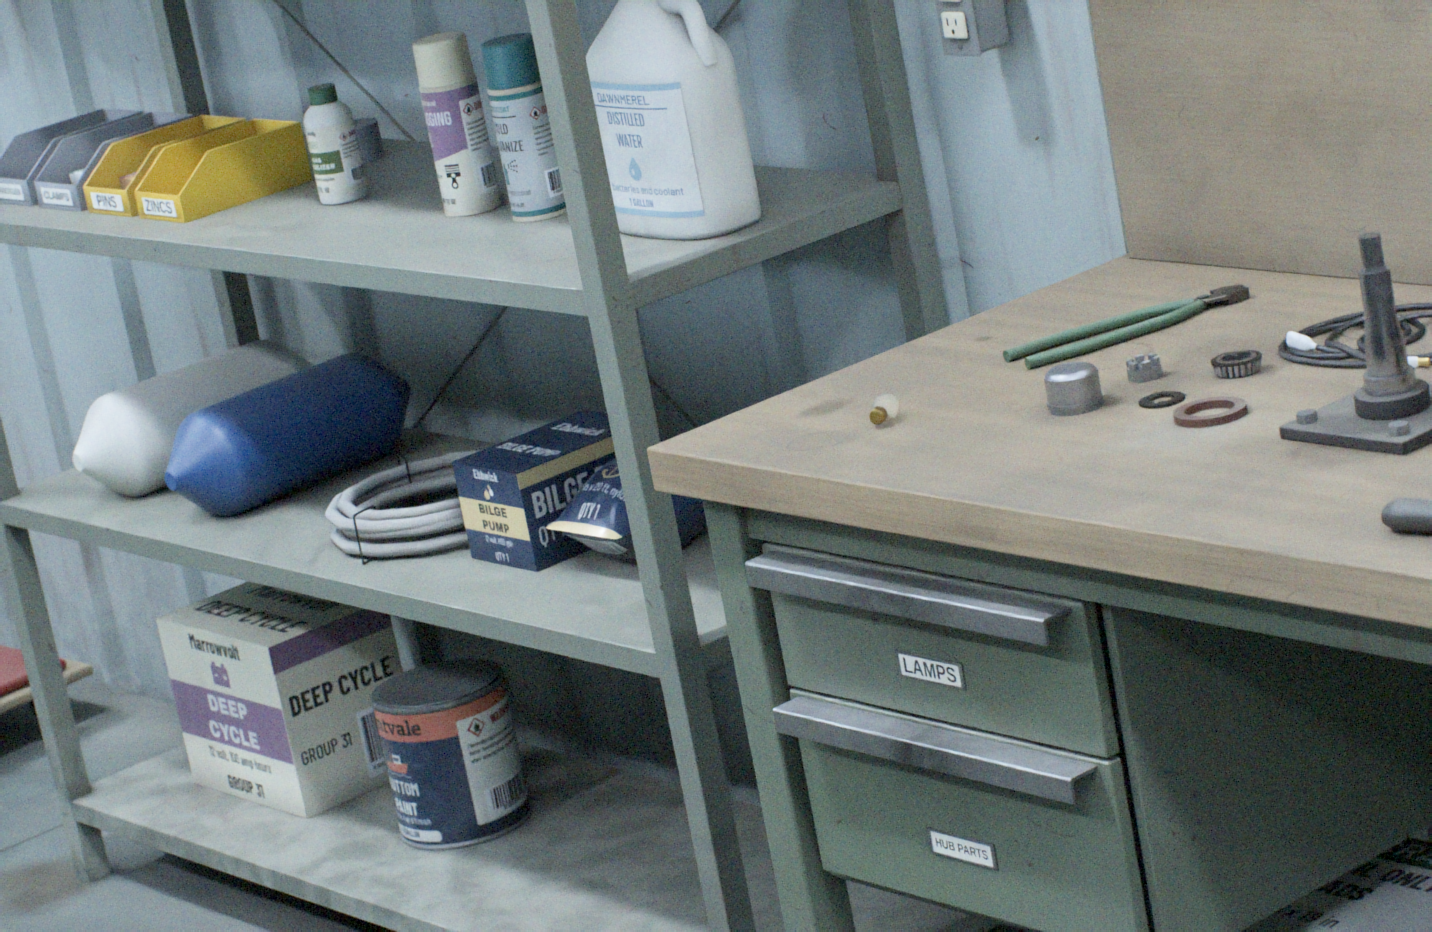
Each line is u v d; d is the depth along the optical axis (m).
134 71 5.636
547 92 4.047
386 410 5.121
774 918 4.593
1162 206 4.039
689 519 4.513
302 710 5.175
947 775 3.620
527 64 4.429
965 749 3.544
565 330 5.009
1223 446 3.422
